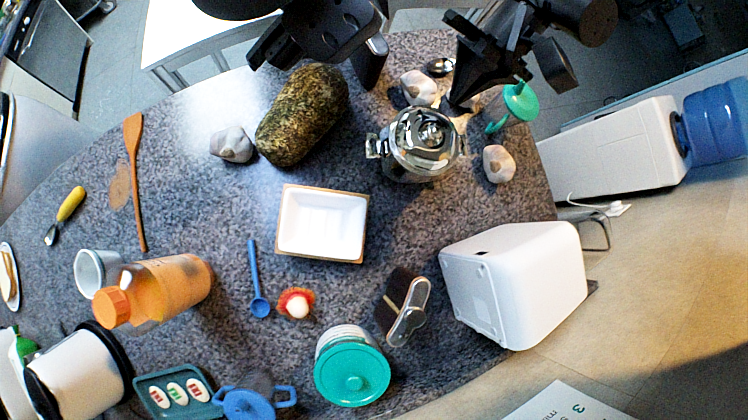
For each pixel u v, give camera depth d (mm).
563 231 302
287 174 399
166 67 341
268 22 391
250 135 386
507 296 277
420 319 310
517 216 508
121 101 949
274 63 199
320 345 356
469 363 400
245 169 380
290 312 351
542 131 1698
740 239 270
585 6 164
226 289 357
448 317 453
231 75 379
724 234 327
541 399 271
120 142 307
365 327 413
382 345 417
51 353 112
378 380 329
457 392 361
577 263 296
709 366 144
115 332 272
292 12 127
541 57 218
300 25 130
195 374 317
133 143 310
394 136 344
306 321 388
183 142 350
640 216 709
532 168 529
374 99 447
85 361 172
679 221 519
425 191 459
